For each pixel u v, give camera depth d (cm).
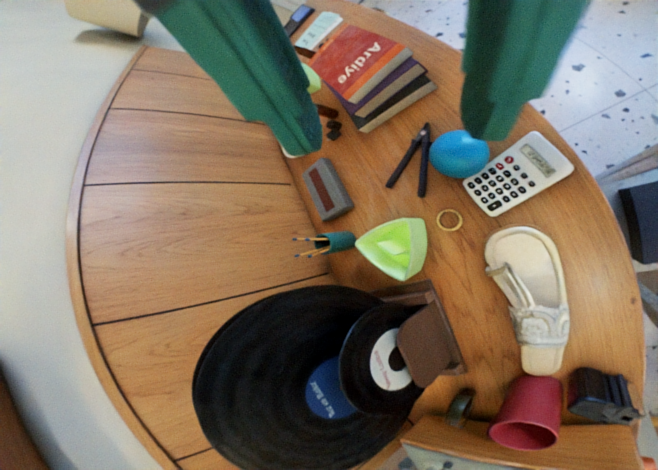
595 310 14.0
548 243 17.2
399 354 24.3
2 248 10.8
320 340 21.1
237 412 12.5
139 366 17.0
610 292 12.9
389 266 30.2
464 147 18.4
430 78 23.5
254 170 43.5
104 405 11.7
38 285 13.5
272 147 50.1
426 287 28.4
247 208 38.5
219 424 10.9
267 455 10.7
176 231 28.7
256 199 40.6
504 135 5.8
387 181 30.7
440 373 24.9
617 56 25.2
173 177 31.6
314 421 15.3
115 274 20.6
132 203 25.7
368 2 92.9
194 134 37.6
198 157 36.3
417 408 31.5
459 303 26.3
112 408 12.1
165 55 40.2
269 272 35.4
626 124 35.4
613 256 12.9
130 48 34.1
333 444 14.4
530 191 17.8
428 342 24.3
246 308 21.1
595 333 13.5
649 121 28.0
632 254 36.1
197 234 30.7
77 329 15.1
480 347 24.0
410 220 26.0
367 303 27.6
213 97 45.5
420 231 27.5
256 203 40.2
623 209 38.1
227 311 28.2
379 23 25.3
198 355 22.4
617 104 35.0
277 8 85.5
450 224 26.3
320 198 39.6
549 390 14.0
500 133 5.7
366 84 23.7
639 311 10.1
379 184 33.1
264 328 18.5
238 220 36.3
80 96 23.0
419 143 26.4
